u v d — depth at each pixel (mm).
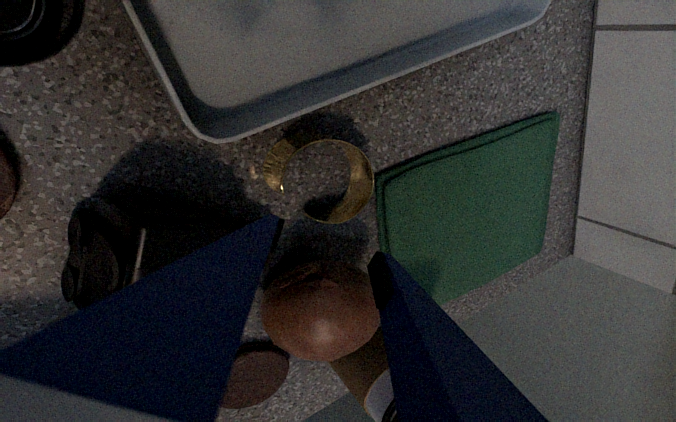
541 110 368
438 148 331
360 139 294
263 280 309
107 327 63
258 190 275
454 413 75
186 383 58
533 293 609
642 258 432
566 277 541
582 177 435
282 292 269
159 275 82
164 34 209
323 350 265
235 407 335
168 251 206
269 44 235
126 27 204
